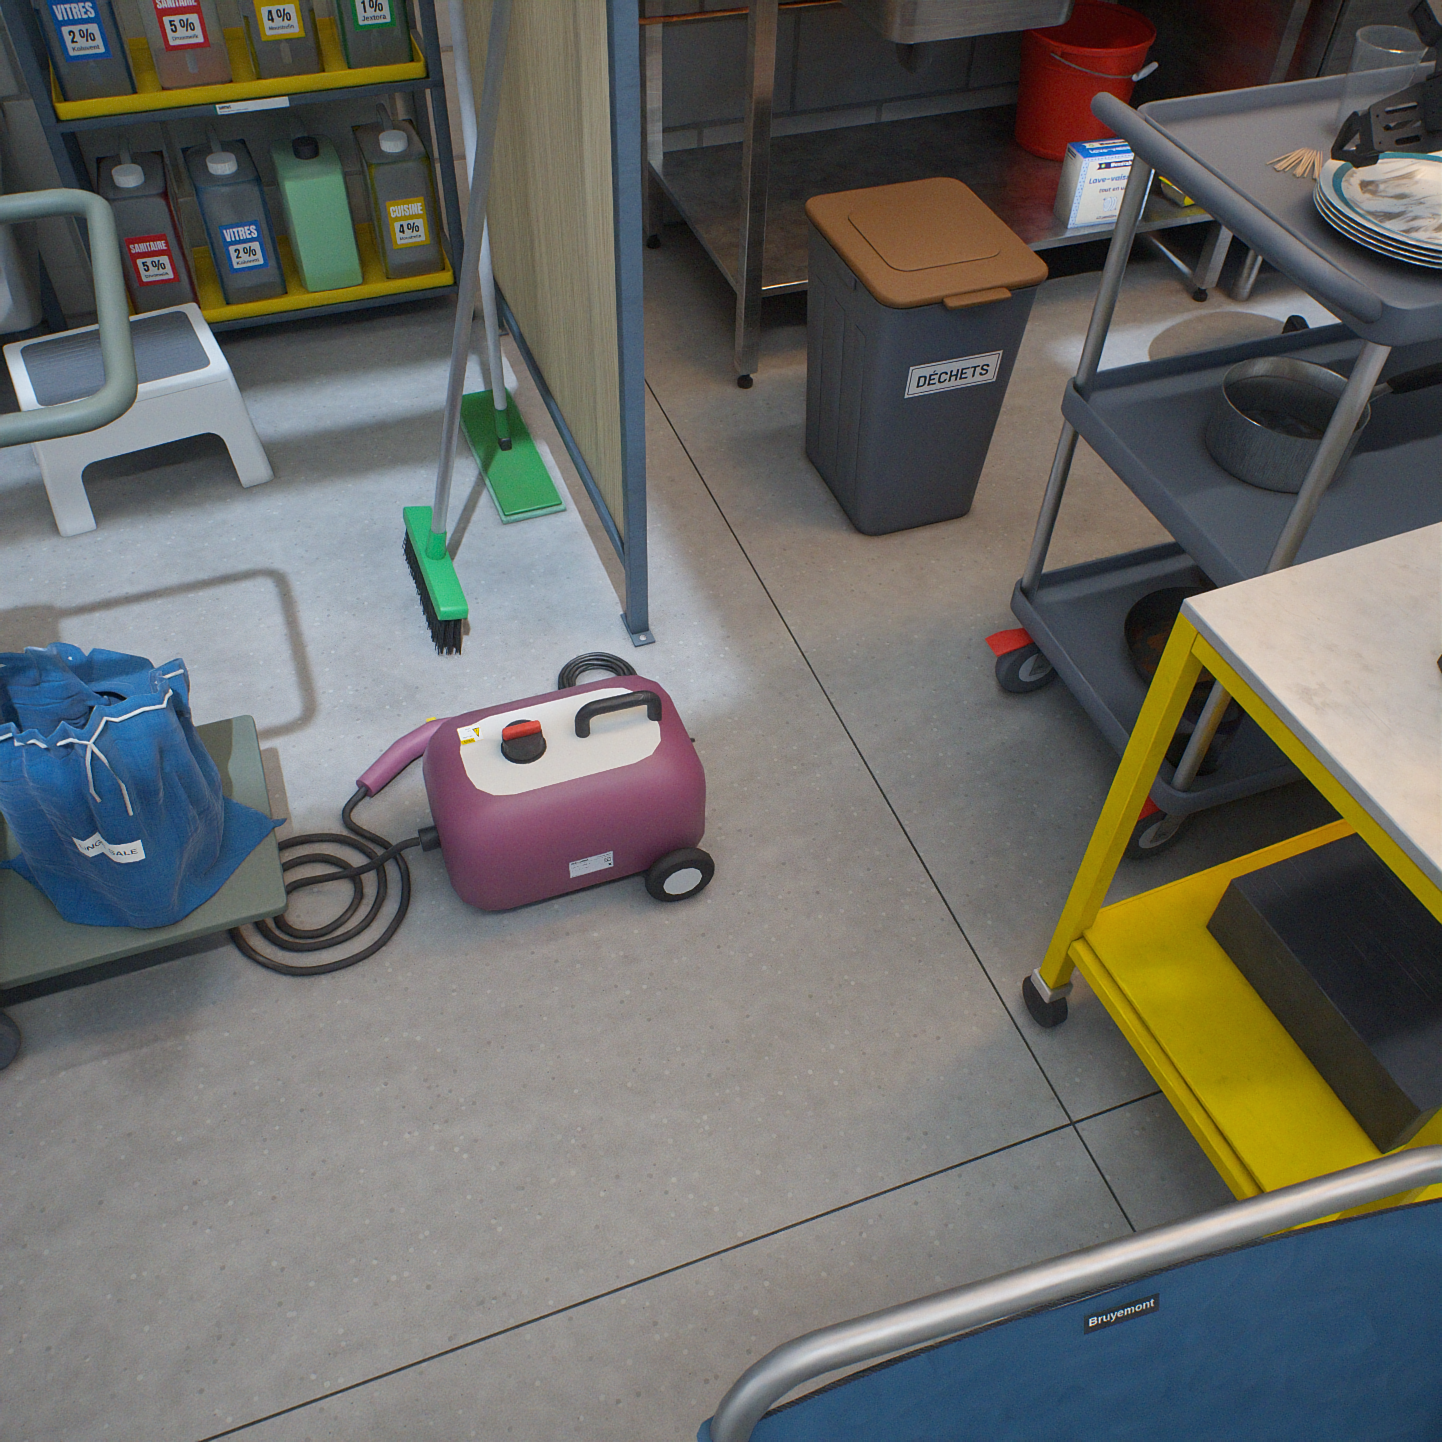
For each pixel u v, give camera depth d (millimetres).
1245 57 2750
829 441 2414
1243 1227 762
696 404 2666
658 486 2486
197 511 2398
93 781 1449
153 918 1590
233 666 2143
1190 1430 867
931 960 1811
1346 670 1162
